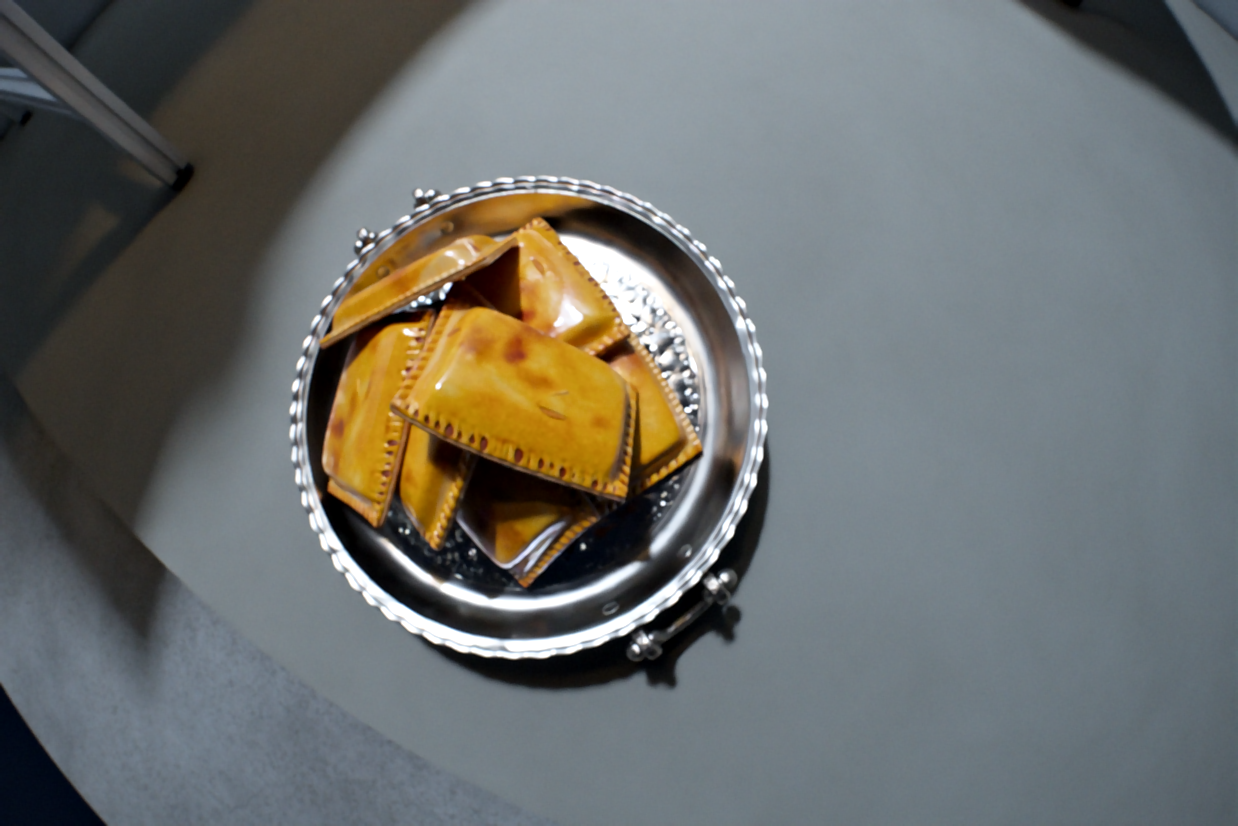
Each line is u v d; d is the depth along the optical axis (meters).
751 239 0.470
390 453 0.302
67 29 0.636
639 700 0.382
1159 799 0.327
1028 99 0.537
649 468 0.376
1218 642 0.368
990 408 0.435
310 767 0.409
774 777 0.365
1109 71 0.576
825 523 0.413
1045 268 0.472
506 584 0.372
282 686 0.429
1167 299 0.470
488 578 0.373
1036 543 0.406
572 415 0.301
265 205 0.489
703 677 0.386
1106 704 0.364
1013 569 0.401
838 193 0.484
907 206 0.483
